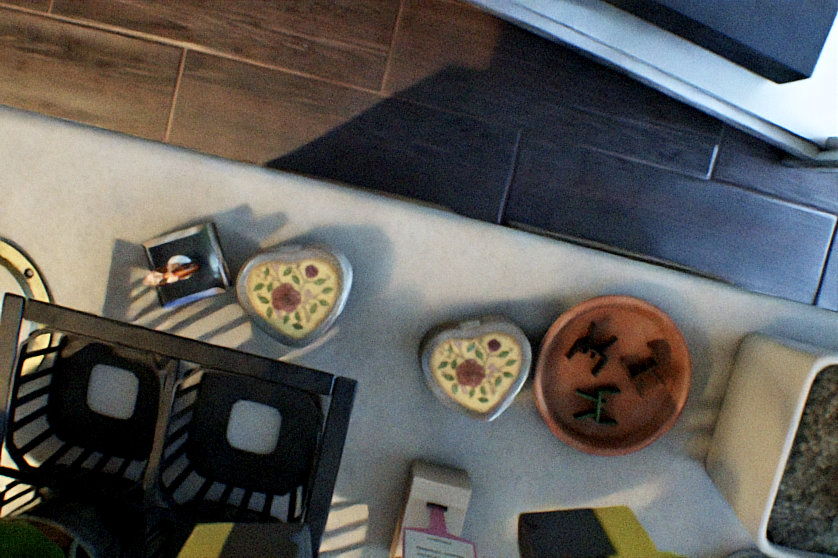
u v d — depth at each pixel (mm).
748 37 1081
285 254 591
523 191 1356
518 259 626
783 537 532
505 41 1326
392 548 635
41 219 618
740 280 1379
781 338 600
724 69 1185
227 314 629
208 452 638
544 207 1360
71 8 1310
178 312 628
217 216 619
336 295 595
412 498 606
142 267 623
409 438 643
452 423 641
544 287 629
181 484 645
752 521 532
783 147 1232
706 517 654
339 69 1328
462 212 1360
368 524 651
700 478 650
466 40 1325
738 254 1374
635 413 636
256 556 98
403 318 631
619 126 1345
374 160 1348
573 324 627
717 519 654
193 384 635
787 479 527
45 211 617
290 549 100
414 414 640
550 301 630
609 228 1366
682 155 1352
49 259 622
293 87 1331
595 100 1339
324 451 576
